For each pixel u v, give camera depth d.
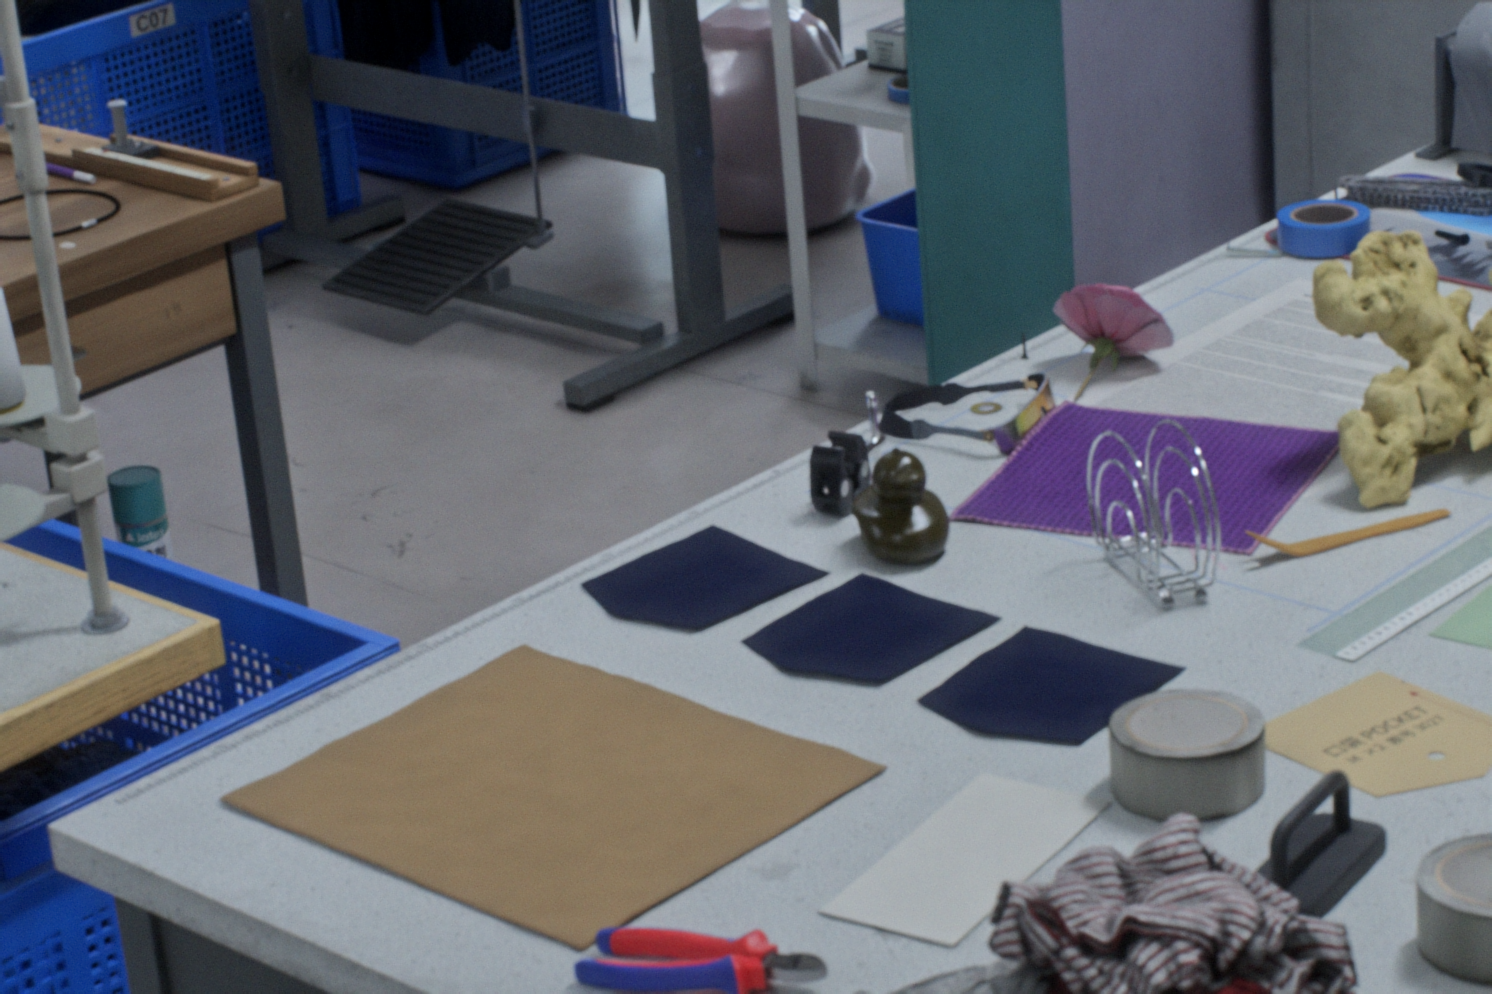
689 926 2.290
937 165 4.872
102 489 2.860
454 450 5.277
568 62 6.579
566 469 5.171
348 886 2.378
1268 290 3.287
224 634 3.469
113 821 2.494
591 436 5.282
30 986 3.074
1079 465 2.933
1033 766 2.454
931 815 2.401
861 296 5.748
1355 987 2.153
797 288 5.323
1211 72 4.920
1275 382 3.072
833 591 2.739
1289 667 2.562
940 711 2.538
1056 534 2.815
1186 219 4.949
